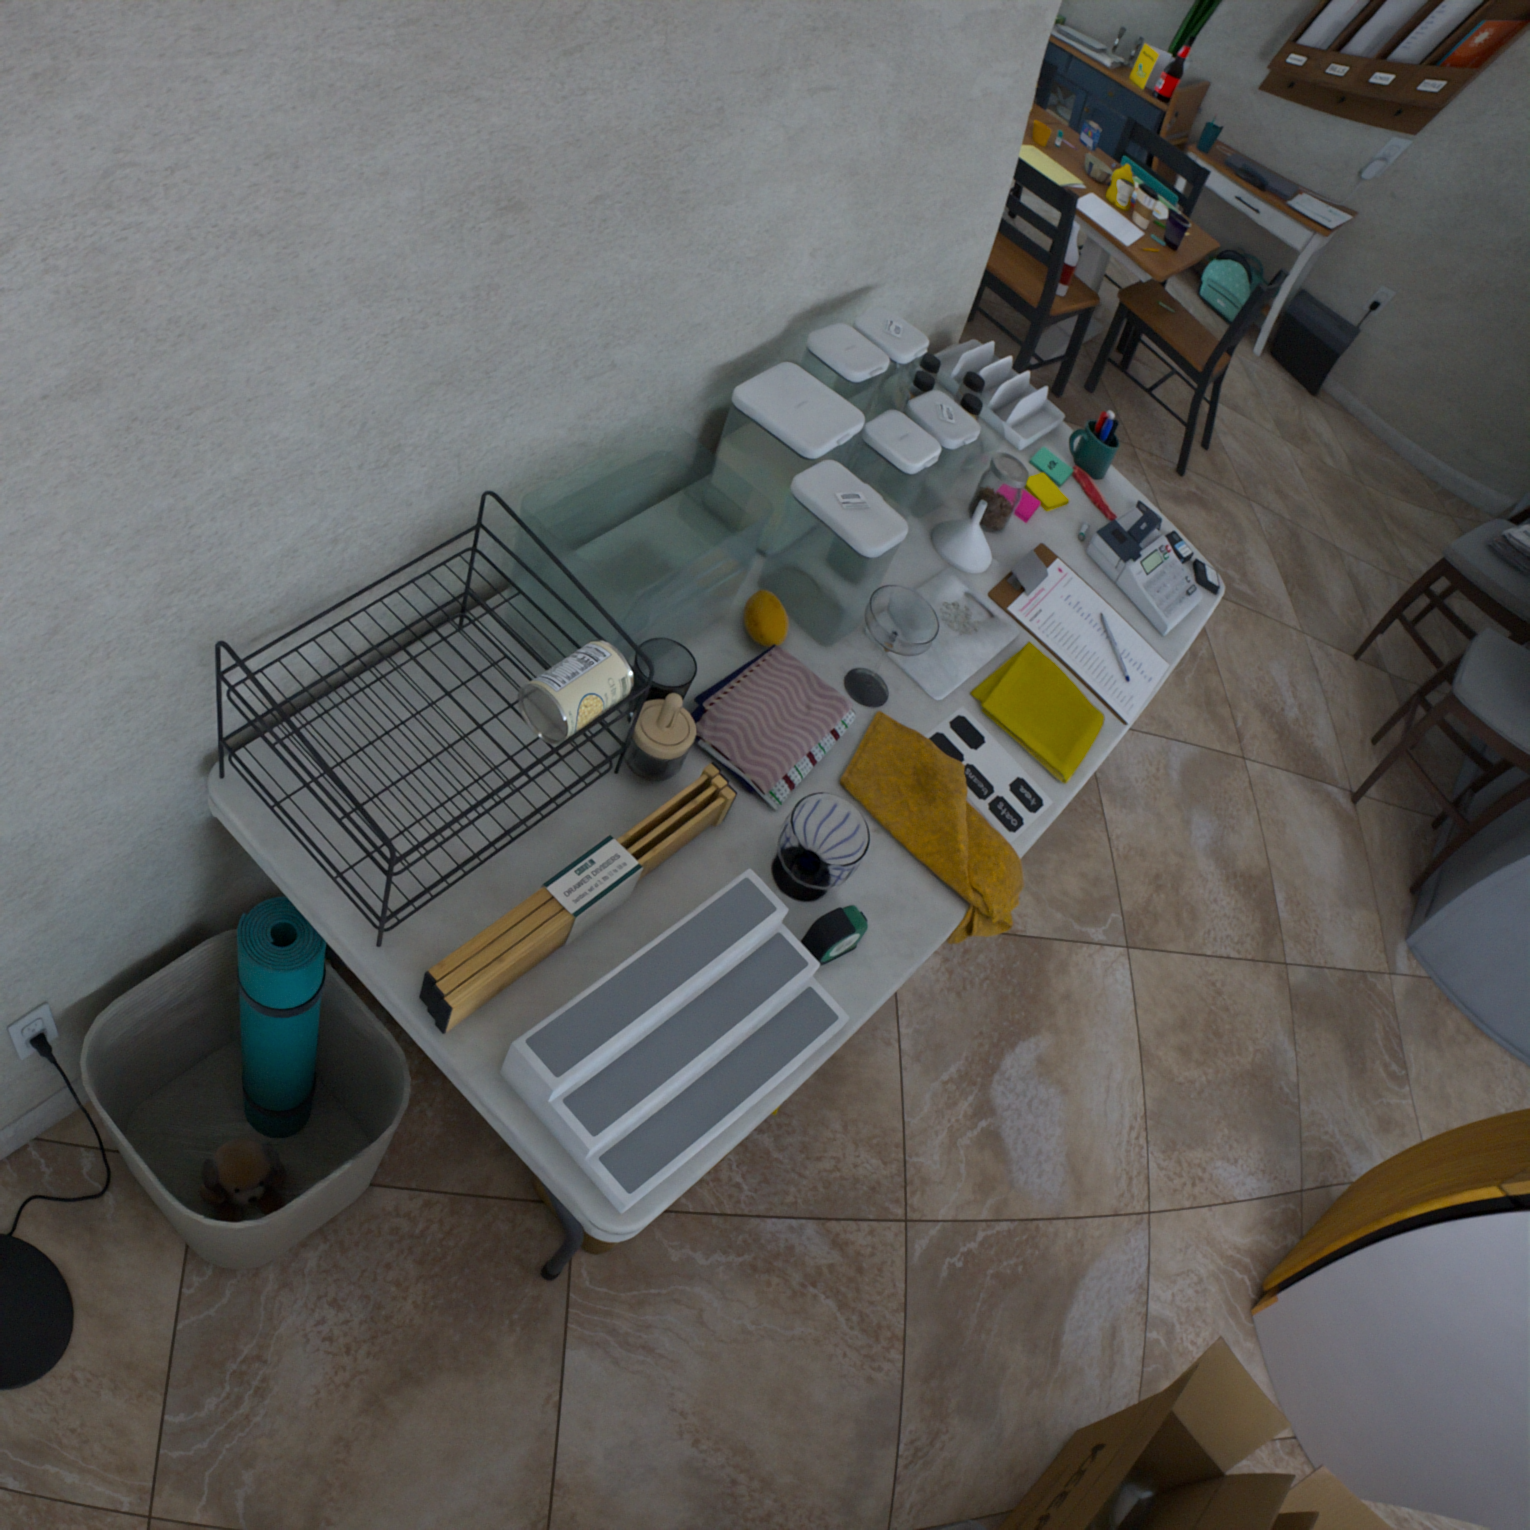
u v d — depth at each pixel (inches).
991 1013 94.68
